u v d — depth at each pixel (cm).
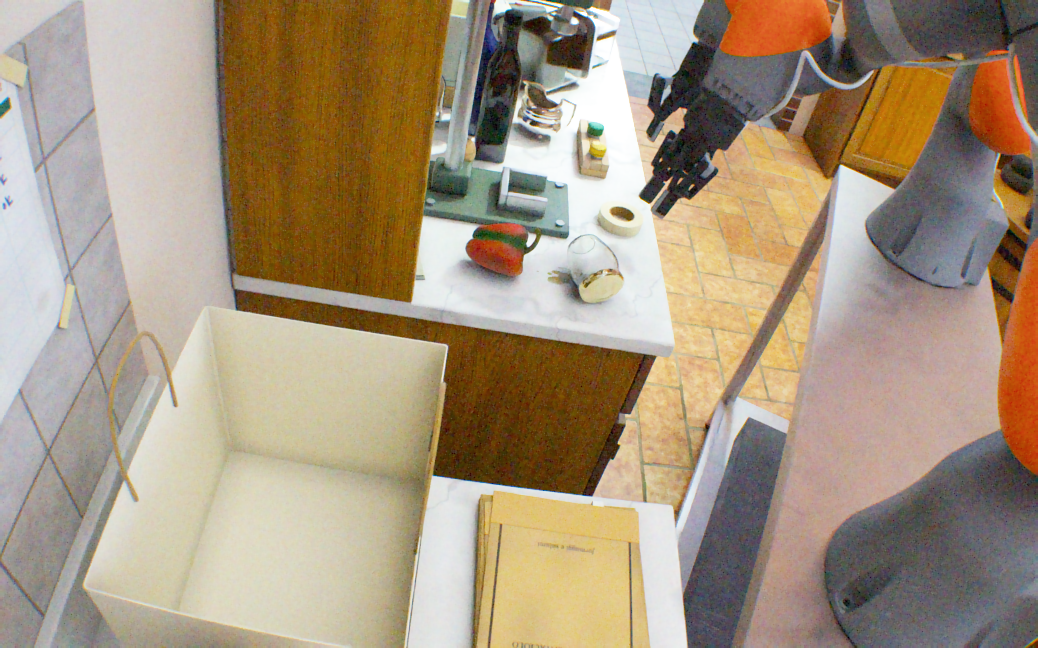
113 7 49.3
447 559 71.4
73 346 52.5
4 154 38.0
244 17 71.1
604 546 73.0
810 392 96.5
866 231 133.8
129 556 48.4
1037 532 54.9
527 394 111.4
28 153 40.8
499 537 71.8
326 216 88.7
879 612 66.0
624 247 116.9
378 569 68.7
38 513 48.1
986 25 63.3
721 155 348.1
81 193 50.0
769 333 184.0
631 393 110.7
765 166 349.7
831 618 70.4
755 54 85.3
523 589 67.9
